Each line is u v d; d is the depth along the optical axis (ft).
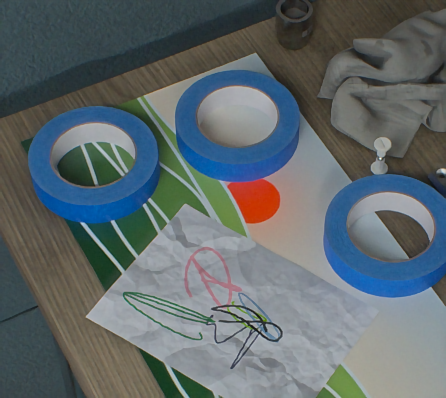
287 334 3.374
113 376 3.298
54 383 5.483
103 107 3.729
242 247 3.542
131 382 3.289
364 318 3.410
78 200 3.521
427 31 3.918
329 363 3.324
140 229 3.574
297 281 3.478
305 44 4.028
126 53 4.134
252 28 4.074
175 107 3.852
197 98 3.760
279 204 3.639
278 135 3.681
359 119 3.777
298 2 3.971
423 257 3.432
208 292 3.449
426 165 3.750
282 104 3.753
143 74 3.943
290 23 3.916
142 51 4.165
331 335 3.376
